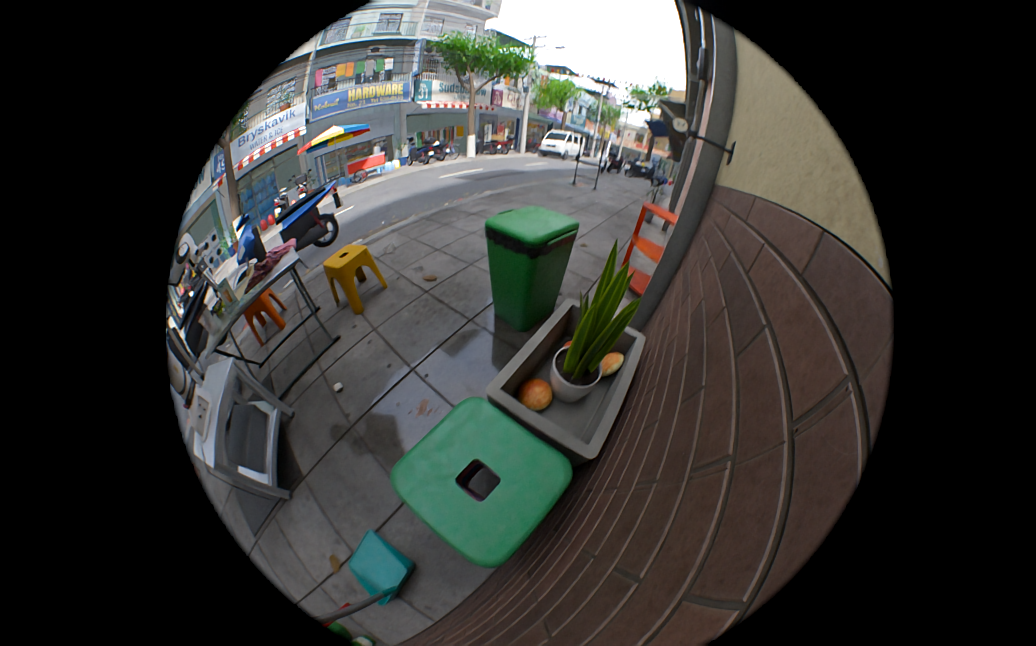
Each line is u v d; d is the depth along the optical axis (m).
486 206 2.466
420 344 1.018
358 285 1.291
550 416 0.647
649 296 0.959
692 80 1.002
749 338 0.161
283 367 0.758
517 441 0.349
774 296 0.129
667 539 0.104
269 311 0.794
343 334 0.993
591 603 0.088
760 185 0.169
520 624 0.099
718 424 0.153
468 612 0.209
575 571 0.167
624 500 0.231
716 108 0.287
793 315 0.094
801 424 0.052
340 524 0.384
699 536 0.077
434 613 0.226
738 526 0.052
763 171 0.152
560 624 0.074
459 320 1.149
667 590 0.051
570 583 0.147
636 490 0.225
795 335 0.087
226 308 0.320
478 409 0.382
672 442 0.223
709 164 0.462
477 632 0.101
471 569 0.408
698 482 0.127
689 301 0.459
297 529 0.251
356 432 0.676
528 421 0.477
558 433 0.462
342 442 0.624
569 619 0.078
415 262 1.506
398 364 0.926
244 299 0.373
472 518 0.251
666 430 0.261
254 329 0.703
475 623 0.139
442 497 0.267
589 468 0.518
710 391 0.201
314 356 0.862
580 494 0.425
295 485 0.399
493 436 0.352
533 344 0.629
